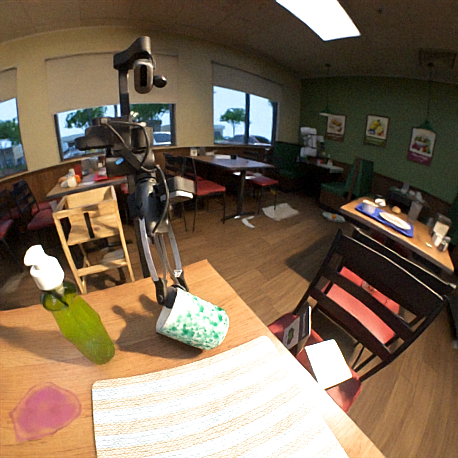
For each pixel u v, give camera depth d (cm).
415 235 50.4
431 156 106.7
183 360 25.0
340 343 75.1
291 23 115.5
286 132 344.7
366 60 120.6
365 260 34.3
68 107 174.9
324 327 88.6
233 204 281.9
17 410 12.5
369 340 29.0
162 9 119.4
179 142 265.8
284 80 278.3
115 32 146.9
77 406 16.4
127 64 47.4
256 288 128.8
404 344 18.8
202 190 191.2
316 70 226.5
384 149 187.5
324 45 136.4
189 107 244.1
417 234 50.5
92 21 119.4
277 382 19.4
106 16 116.7
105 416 15.7
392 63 89.9
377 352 25.6
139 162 30.1
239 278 139.9
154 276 28.8
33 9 63.5
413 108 108.2
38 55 121.8
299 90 304.2
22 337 24.6
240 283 135.0
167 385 20.9
